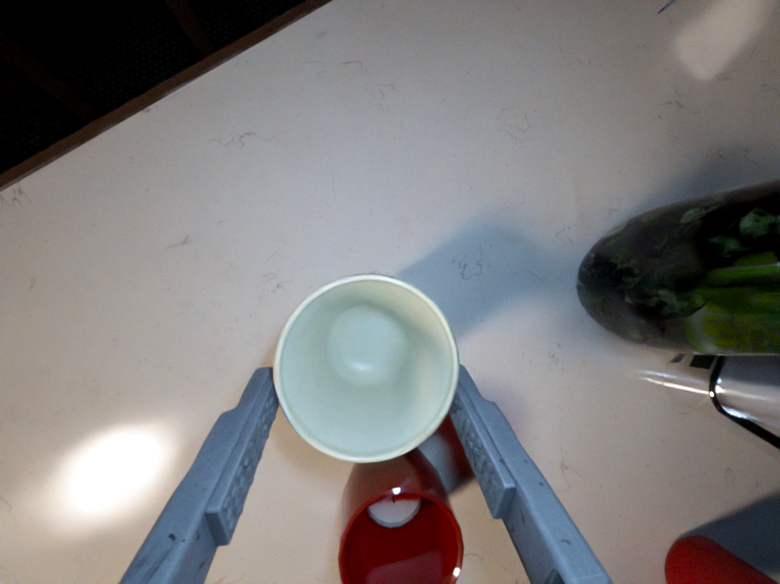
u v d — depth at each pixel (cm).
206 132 19.6
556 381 20.7
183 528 5.9
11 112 88.0
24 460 17.3
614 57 22.9
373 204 20.3
